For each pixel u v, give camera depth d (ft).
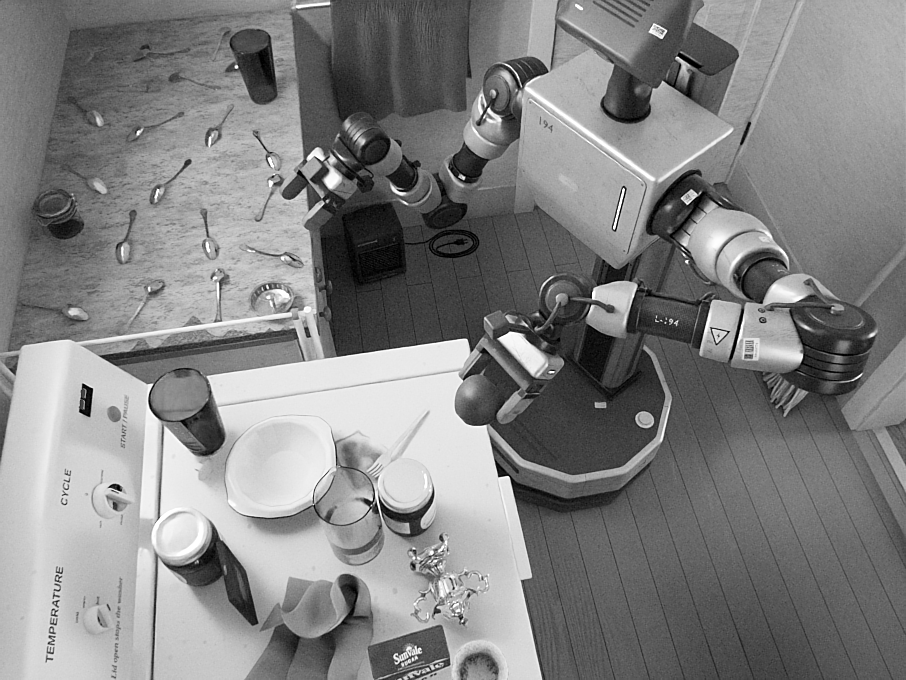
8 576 3.066
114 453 3.728
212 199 5.108
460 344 4.327
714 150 3.905
